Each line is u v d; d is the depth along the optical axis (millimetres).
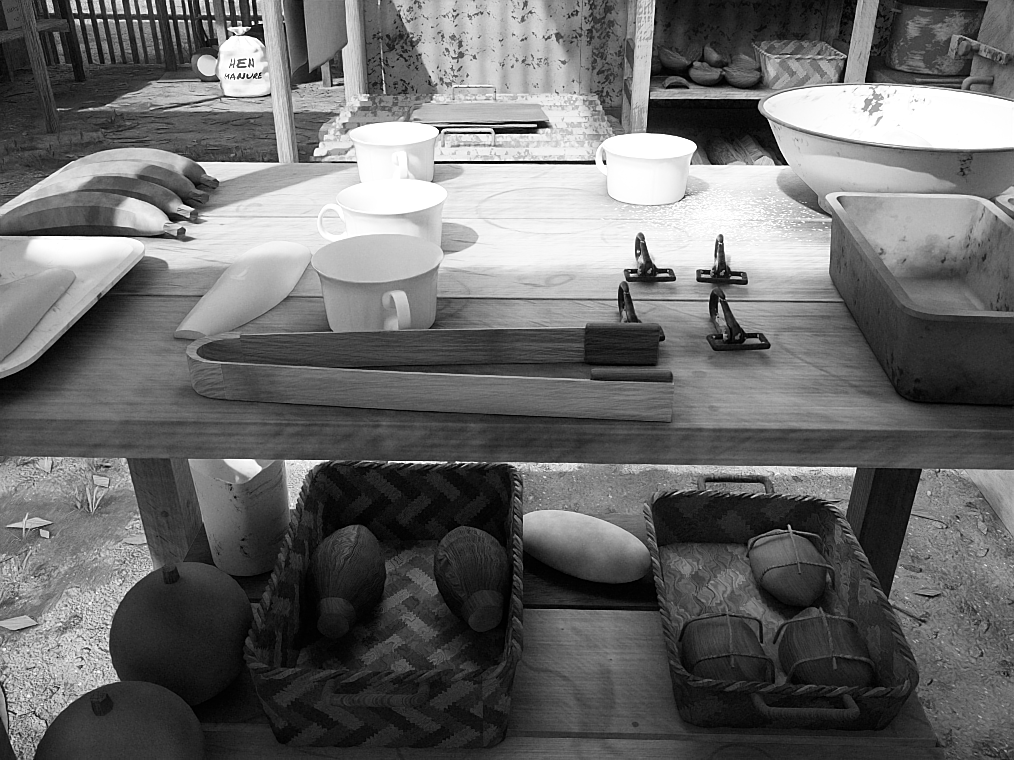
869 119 1042
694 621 1119
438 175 1077
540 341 653
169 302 759
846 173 860
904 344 594
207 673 992
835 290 777
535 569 1256
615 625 1162
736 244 874
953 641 1565
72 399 618
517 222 930
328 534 1286
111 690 875
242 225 926
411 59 3369
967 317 561
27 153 4339
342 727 983
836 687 974
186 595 993
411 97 3275
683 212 956
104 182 930
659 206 974
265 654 1003
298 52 2729
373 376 594
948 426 584
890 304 619
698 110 3408
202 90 5606
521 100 3214
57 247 819
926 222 775
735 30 3289
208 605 998
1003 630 1587
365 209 870
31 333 701
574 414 593
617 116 3428
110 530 1836
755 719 1013
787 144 907
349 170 1096
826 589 1212
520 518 1151
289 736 991
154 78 5942
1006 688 1474
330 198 1000
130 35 6201
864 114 1043
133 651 972
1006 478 1835
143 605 985
